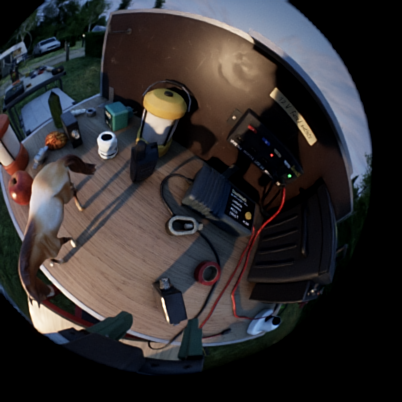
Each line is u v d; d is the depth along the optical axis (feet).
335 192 0.406
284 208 0.938
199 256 0.731
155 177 0.966
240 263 0.749
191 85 0.795
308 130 0.466
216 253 0.749
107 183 0.830
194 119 0.975
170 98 0.688
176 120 0.786
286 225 0.680
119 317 0.207
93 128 1.040
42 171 0.351
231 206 0.810
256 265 0.678
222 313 0.469
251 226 0.766
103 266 0.544
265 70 0.450
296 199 0.793
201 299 0.545
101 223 0.682
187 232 0.717
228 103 0.744
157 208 0.844
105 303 0.400
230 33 0.394
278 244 0.637
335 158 0.343
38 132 0.819
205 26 0.426
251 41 0.363
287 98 0.467
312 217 0.446
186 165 1.115
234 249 0.810
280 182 0.687
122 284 0.514
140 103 1.140
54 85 4.876
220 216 0.762
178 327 0.379
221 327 0.370
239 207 0.826
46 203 0.316
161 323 0.390
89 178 0.804
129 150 1.027
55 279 0.359
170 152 1.141
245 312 0.455
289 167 0.580
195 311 0.480
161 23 0.506
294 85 0.379
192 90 0.818
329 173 0.432
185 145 1.203
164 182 0.966
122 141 1.055
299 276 0.254
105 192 0.793
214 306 0.502
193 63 0.669
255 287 0.529
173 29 0.522
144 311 0.433
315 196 0.500
